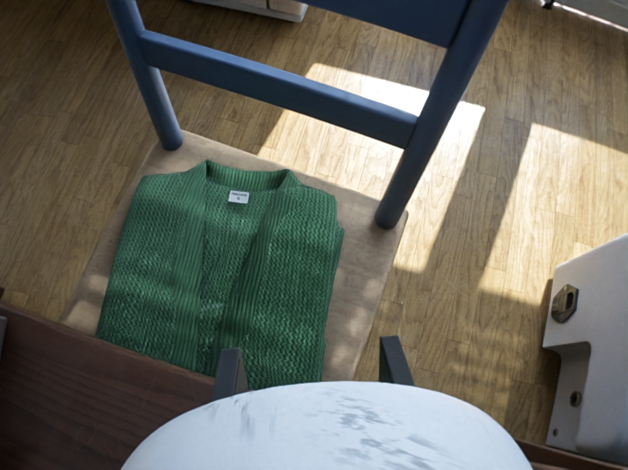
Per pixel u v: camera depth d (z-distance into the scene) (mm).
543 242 1080
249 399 64
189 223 558
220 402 66
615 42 1320
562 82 1250
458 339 998
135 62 470
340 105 425
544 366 979
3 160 1121
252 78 437
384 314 1014
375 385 66
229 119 1173
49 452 245
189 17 1291
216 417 61
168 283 523
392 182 507
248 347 490
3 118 1165
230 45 1256
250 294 514
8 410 252
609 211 1114
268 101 461
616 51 1306
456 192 1119
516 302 1029
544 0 1331
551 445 871
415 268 1051
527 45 1292
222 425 59
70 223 1067
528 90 1234
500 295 1034
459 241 1076
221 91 1202
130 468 60
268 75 427
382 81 1226
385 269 582
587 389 740
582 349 864
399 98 1208
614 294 754
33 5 1311
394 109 418
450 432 57
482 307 1023
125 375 263
